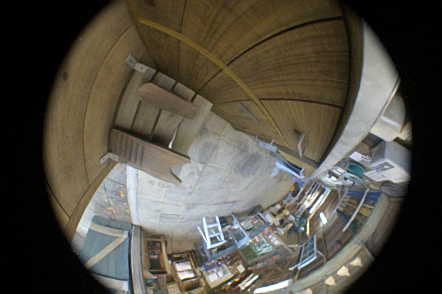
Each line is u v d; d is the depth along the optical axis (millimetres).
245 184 1542
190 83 293
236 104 302
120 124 149
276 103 164
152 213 789
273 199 3730
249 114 322
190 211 1125
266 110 223
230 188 1358
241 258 2663
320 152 200
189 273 1152
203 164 940
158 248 951
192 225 1317
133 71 120
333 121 82
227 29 52
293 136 257
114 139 136
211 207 1330
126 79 112
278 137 375
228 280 1222
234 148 1075
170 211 936
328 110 77
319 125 120
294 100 121
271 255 1960
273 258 1734
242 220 1796
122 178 491
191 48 102
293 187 6071
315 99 83
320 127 122
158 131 230
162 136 242
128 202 561
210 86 253
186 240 1527
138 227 655
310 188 4933
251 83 149
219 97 316
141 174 611
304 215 4306
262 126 374
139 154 183
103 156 111
